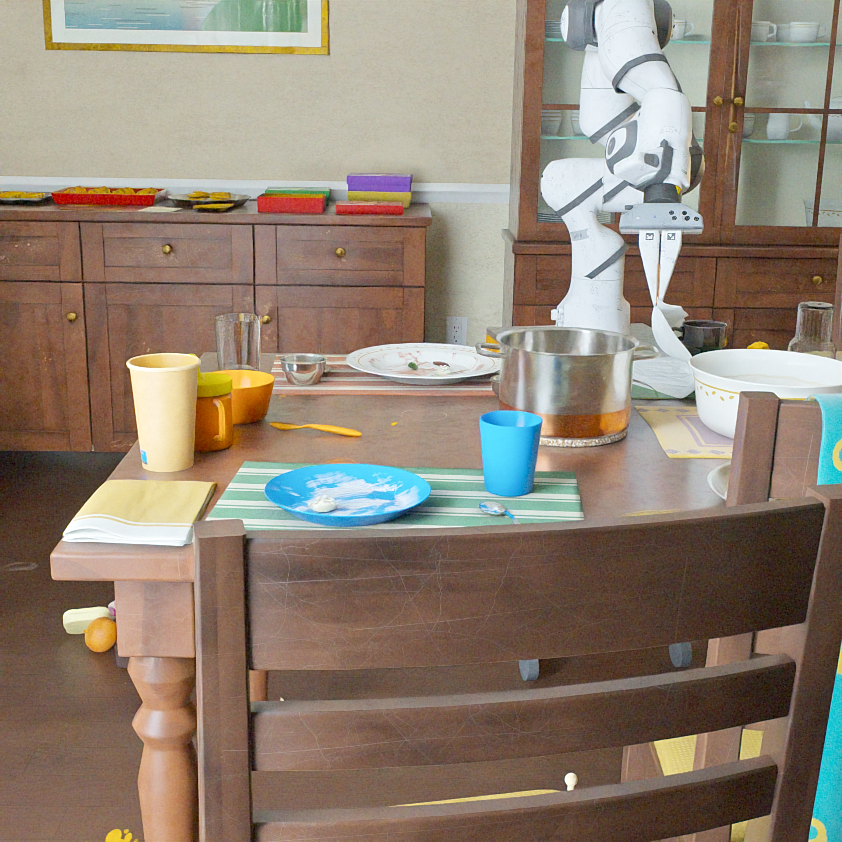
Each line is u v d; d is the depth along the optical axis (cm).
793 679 86.4
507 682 264.9
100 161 404.4
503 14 393.9
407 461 159.8
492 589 76.4
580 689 81.7
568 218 258.4
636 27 225.0
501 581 76.3
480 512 140.6
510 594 76.7
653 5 239.1
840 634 85.5
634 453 165.1
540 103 362.9
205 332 373.4
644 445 168.9
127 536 129.4
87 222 363.5
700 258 371.6
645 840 86.9
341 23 394.0
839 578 83.8
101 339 372.8
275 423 174.3
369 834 81.8
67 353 373.8
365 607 75.6
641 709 82.4
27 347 373.9
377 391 195.5
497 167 406.5
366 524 135.3
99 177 405.8
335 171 406.2
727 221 372.7
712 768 88.6
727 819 88.9
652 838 87.0
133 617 134.4
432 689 261.3
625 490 149.7
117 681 262.4
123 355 375.0
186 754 141.9
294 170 406.0
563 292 373.8
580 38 239.7
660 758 149.3
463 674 268.2
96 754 233.8
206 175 406.0
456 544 74.8
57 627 287.8
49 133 401.8
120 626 134.7
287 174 406.3
